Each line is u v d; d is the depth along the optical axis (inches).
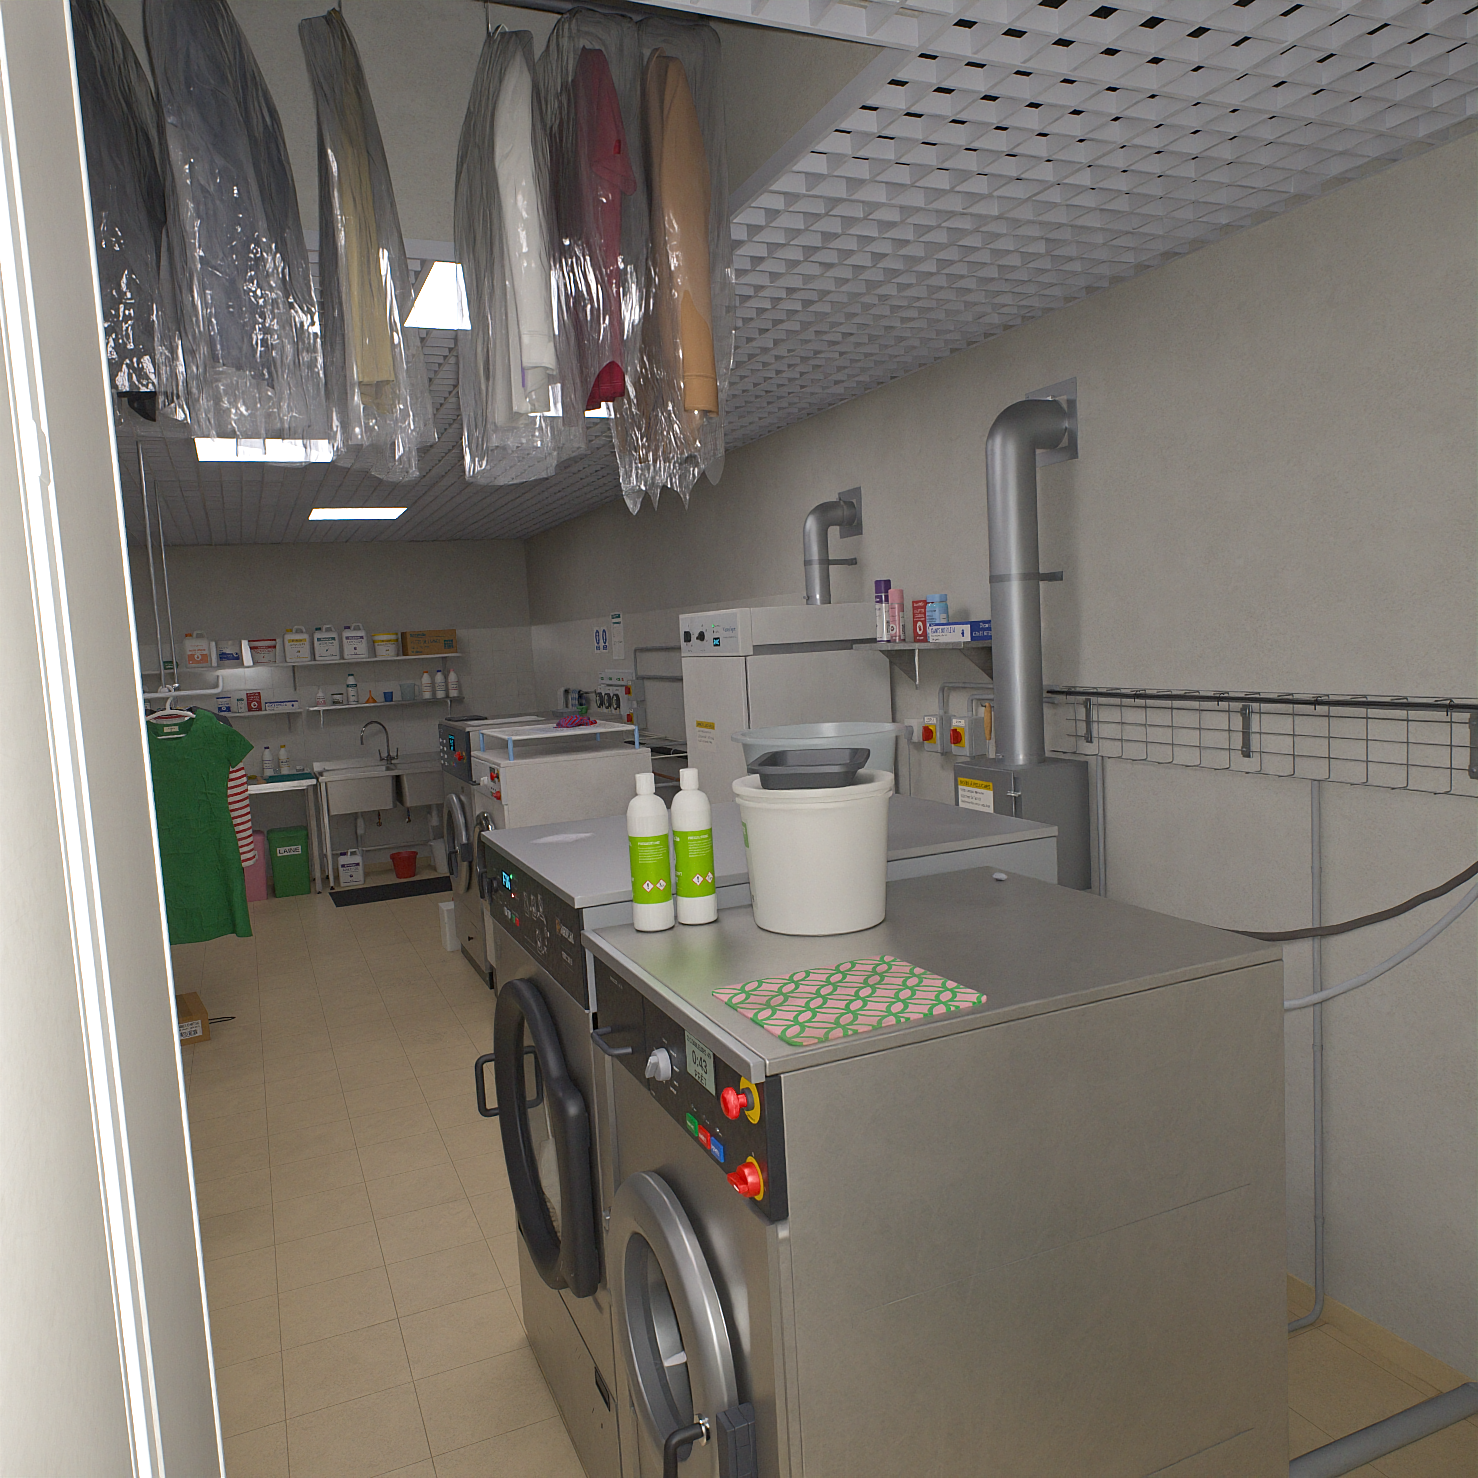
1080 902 82.01
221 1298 129.06
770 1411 57.37
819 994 64.20
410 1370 114.19
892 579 176.08
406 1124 173.80
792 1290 56.59
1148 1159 65.63
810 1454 57.64
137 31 95.82
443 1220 143.88
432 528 344.12
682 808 80.97
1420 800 99.81
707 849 81.59
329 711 369.64
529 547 385.42
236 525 308.11
